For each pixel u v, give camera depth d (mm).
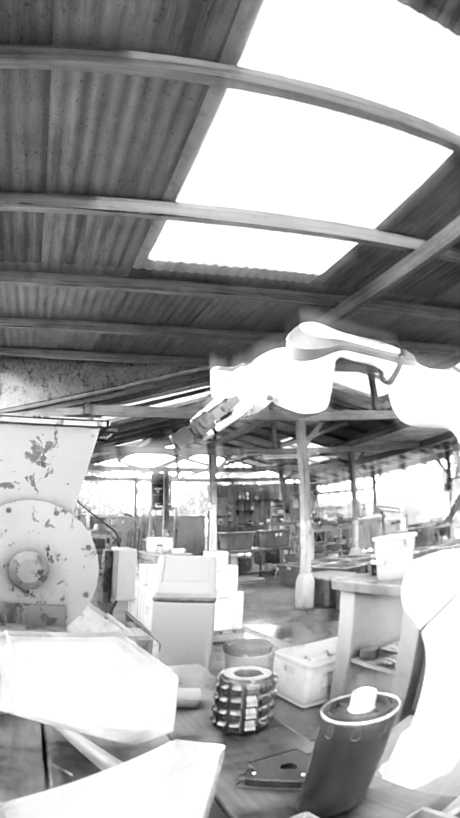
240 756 344
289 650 1908
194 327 3834
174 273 2978
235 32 1224
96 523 10031
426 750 214
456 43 875
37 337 4496
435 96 1157
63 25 1315
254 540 11238
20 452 1178
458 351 3542
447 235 1718
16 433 1191
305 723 1334
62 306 3678
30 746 427
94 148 1903
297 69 1303
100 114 1703
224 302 3333
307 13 1068
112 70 1361
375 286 2410
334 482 10811
